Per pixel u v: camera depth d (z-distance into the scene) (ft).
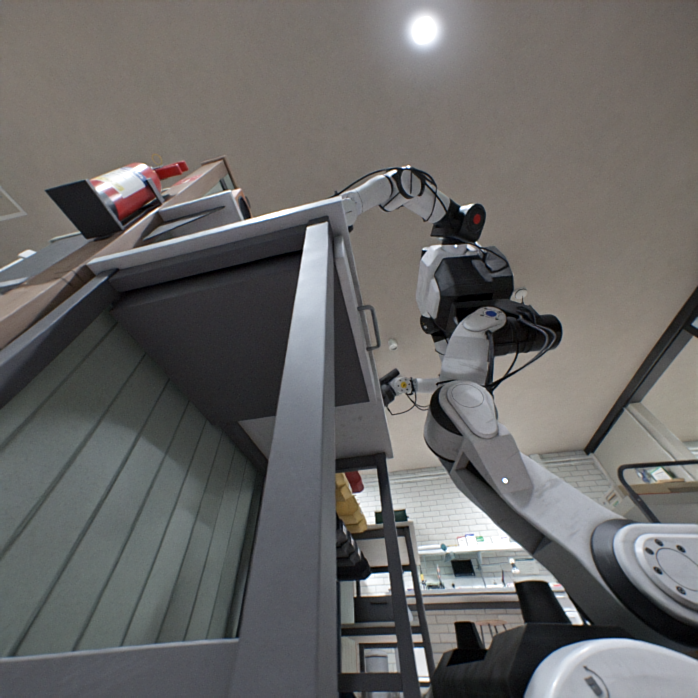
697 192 6.931
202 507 2.795
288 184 6.641
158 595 2.191
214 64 5.381
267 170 6.455
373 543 7.057
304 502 0.601
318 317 1.064
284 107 5.757
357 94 5.642
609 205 7.044
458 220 3.281
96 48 5.290
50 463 1.666
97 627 1.779
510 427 13.294
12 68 5.479
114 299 1.997
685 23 5.200
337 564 4.697
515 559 12.282
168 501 2.412
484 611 11.449
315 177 6.553
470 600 11.323
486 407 2.025
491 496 2.048
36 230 7.316
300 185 6.657
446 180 6.618
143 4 4.965
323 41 5.200
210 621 2.670
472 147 6.219
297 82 5.528
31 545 1.541
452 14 5.039
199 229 3.014
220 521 3.024
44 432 1.663
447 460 2.324
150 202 3.171
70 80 5.557
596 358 10.417
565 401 12.050
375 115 5.848
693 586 1.313
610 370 10.835
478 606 11.418
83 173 6.504
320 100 5.693
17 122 5.968
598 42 5.312
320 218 1.837
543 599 1.060
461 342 2.662
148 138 6.082
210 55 5.311
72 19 5.087
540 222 7.262
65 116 5.887
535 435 13.758
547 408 12.361
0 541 1.438
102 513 1.890
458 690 1.317
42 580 1.564
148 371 2.444
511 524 1.918
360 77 5.492
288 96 5.653
